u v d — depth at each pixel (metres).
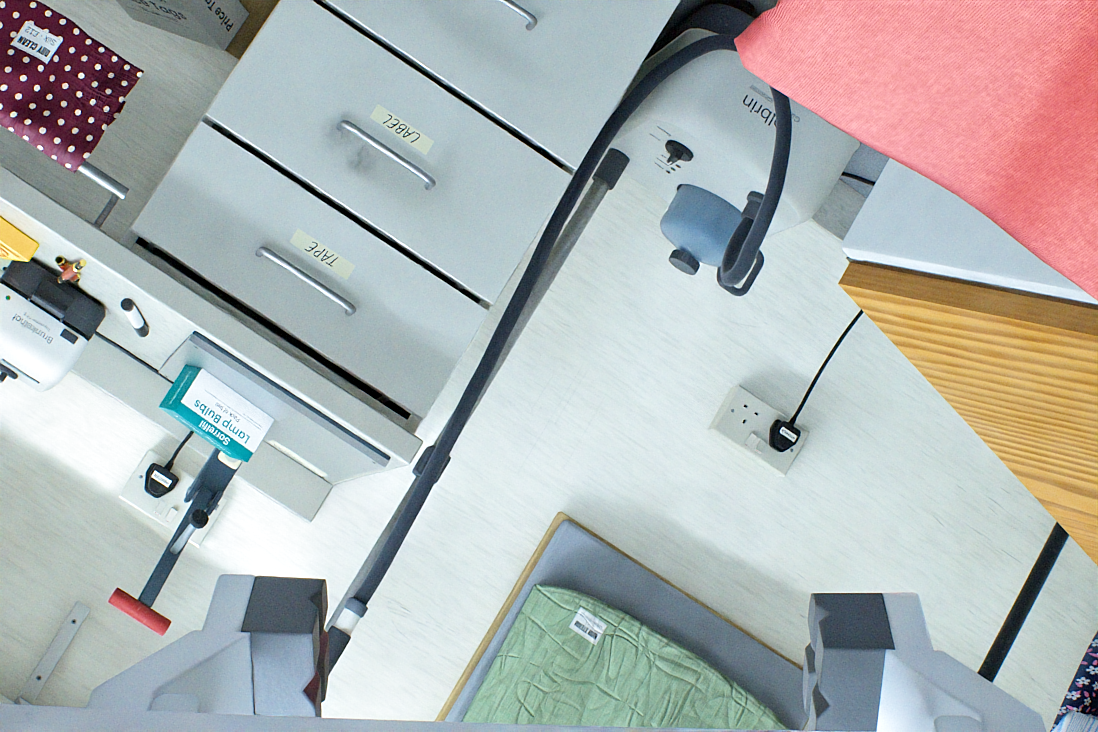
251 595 0.285
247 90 2.802
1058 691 3.657
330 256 2.809
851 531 3.584
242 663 0.276
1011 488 3.670
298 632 0.277
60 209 2.698
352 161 2.830
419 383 2.824
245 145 3.314
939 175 0.957
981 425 1.783
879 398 3.621
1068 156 0.875
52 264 2.919
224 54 3.387
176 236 2.759
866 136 0.945
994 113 0.876
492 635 3.381
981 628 3.630
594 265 3.512
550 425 3.466
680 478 3.515
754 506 3.544
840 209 3.628
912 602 0.286
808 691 0.291
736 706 3.396
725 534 3.526
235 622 0.278
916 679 0.270
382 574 3.127
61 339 2.950
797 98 0.939
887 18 0.837
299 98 2.819
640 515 3.491
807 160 3.171
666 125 3.166
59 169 3.301
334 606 3.346
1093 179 0.879
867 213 1.663
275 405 2.836
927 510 3.625
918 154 0.943
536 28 2.915
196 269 2.762
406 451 2.785
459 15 2.888
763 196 3.200
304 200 2.808
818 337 3.603
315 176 2.815
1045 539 3.678
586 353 3.494
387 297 2.824
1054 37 0.792
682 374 3.533
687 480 3.518
